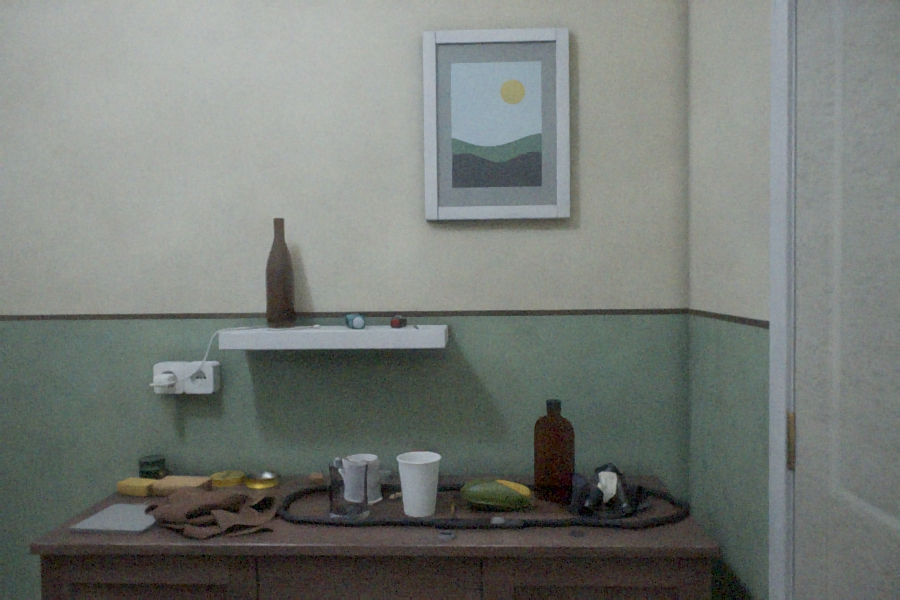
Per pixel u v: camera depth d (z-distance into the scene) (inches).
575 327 66.65
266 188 67.46
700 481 63.03
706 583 49.46
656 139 65.77
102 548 50.72
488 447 67.38
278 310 67.81
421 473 55.02
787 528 44.75
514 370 67.03
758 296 49.65
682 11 65.27
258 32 66.99
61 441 69.13
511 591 50.06
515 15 65.93
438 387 67.39
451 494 61.11
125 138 67.87
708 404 60.61
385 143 66.84
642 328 66.39
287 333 61.39
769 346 47.80
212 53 67.24
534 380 66.98
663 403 66.54
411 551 49.78
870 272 35.76
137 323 68.41
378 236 67.17
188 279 68.08
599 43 65.69
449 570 50.19
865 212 36.16
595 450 66.96
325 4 66.63
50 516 69.44
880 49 34.67
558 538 50.65
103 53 67.68
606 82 65.78
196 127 67.55
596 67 65.78
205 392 66.46
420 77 66.49
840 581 38.77
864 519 36.29
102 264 68.39
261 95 67.18
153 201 67.97
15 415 69.24
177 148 67.69
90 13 67.61
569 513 55.91
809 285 42.01
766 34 47.82
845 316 38.72
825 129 39.89
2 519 69.65
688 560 49.46
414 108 66.61
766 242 48.18
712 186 59.08
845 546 38.20
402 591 50.39
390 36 66.48
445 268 67.00
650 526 52.69
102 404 68.83
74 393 68.91
